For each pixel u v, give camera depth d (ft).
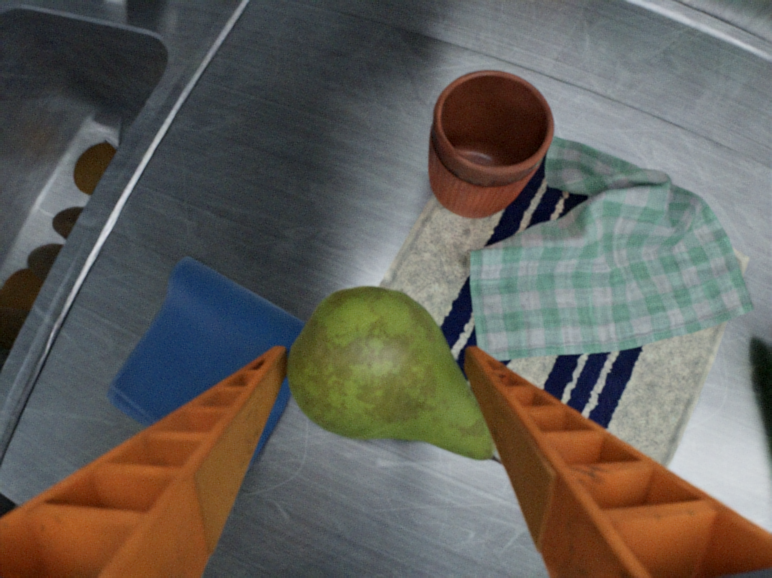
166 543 0.213
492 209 0.965
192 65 1.229
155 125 1.188
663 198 0.887
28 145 1.750
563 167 1.055
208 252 1.098
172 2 1.301
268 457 0.982
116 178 1.163
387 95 1.175
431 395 0.473
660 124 1.123
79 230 1.134
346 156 1.138
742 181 1.077
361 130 1.154
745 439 0.936
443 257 1.054
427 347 0.463
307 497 0.959
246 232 1.105
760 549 0.183
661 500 0.246
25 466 0.998
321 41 1.227
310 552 0.933
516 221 1.066
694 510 0.210
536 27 1.025
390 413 0.448
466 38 1.159
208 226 1.113
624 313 1.000
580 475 0.251
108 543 0.205
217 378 1.009
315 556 0.930
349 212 1.103
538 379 0.980
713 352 0.972
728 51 0.836
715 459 0.931
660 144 1.110
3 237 1.794
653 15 0.849
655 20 0.858
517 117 0.908
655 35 0.893
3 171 1.683
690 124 1.091
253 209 1.118
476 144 1.069
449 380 0.492
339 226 1.096
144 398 0.999
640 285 1.004
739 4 0.771
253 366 0.447
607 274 0.986
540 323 0.992
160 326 1.035
